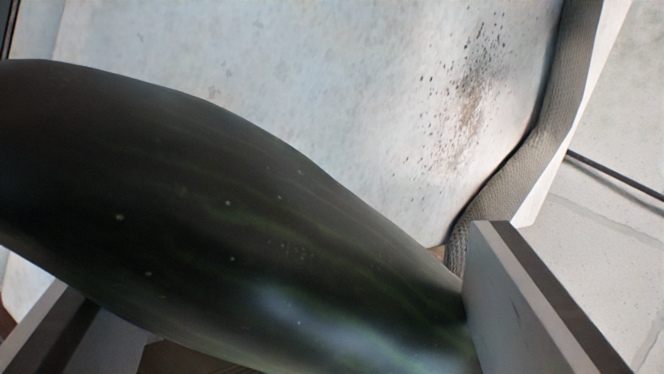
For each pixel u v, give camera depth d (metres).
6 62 0.059
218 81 0.179
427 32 0.267
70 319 0.078
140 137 0.063
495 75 0.354
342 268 0.086
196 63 0.170
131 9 0.146
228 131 0.077
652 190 0.562
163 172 0.065
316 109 0.225
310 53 0.208
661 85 0.600
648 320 0.606
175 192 0.066
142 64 0.155
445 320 0.107
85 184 0.059
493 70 0.348
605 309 0.632
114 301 0.072
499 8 0.319
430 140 0.319
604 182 0.633
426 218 0.362
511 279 0.089
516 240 0.101
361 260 0.089
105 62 0.147
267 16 0.184
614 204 0.627
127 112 0.064
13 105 0.055
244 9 0.175
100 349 0.084
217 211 0.070
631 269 0.617
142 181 0.063
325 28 0.209
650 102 0.606
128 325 0.097
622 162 0.623
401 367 0.098
